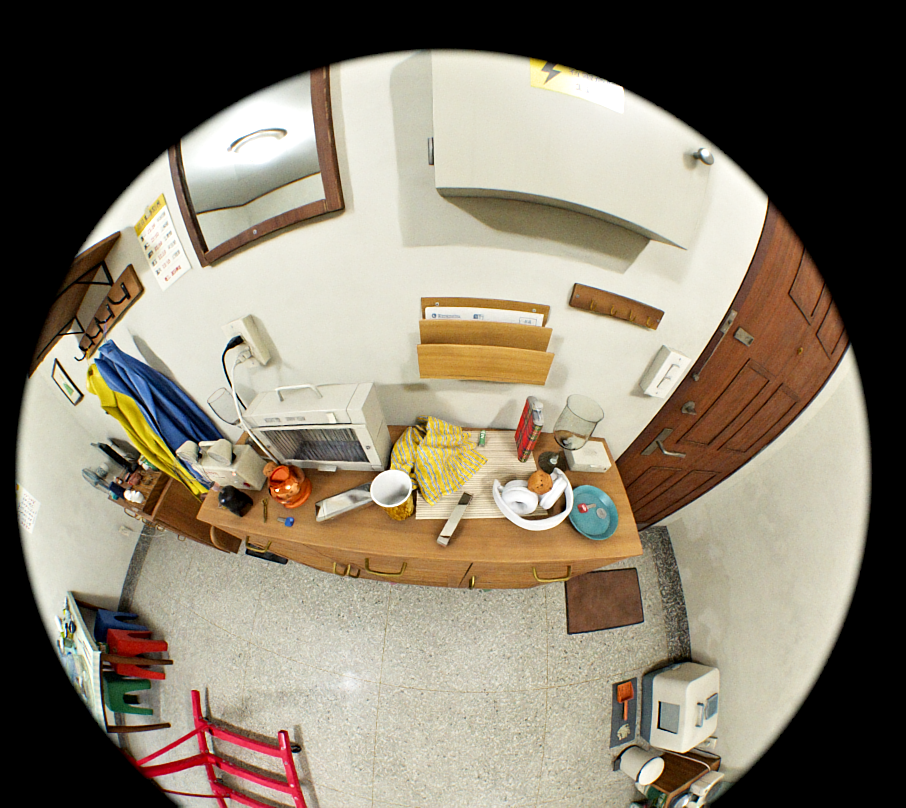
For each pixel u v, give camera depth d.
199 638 0.941
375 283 0.325
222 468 0.420
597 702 0.814
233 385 0.360
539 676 0.957
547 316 0.350
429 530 0.455
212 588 1.169
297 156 0.111
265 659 0.962
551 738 0.732
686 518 1.113
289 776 0.474
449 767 0.673
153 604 0.980
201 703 0.663
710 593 0.798
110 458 0.655
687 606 0.946
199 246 0.176
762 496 0.561
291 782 0.450
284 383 0.517
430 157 0.119
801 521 0.308
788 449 0.402
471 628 1.138
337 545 0.436
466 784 0.601
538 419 0.431
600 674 0.910
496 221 0.229
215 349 0.399
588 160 0.090
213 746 0.483
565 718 0.792
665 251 0.190
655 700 0.649
